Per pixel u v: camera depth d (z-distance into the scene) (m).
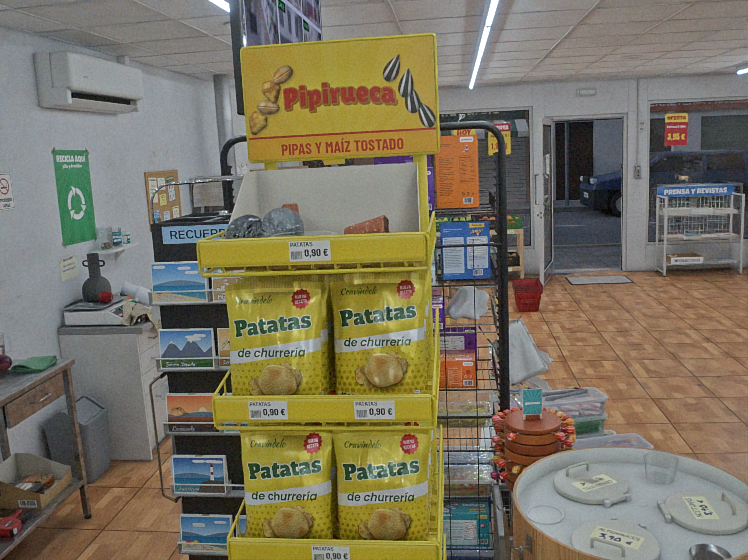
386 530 1.048
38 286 3.963
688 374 5.253
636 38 5.416
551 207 9.361
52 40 4.156
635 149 9.162
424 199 1.266
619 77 8.847
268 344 1.026
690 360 5.579
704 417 4.430
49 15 3.523
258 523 1.073
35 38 3.980
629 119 9.100
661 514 1.672
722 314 6.950
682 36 5.429
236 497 1.906
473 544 2.502
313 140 1.258
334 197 1.238
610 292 8.237
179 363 1.828
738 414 4.442
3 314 3.639
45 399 3.173
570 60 6.768
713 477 1.804
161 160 5.723
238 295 1.049
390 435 1.065
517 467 2.050
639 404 4.717
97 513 3.605
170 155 5.910
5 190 3.679
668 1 4.005
